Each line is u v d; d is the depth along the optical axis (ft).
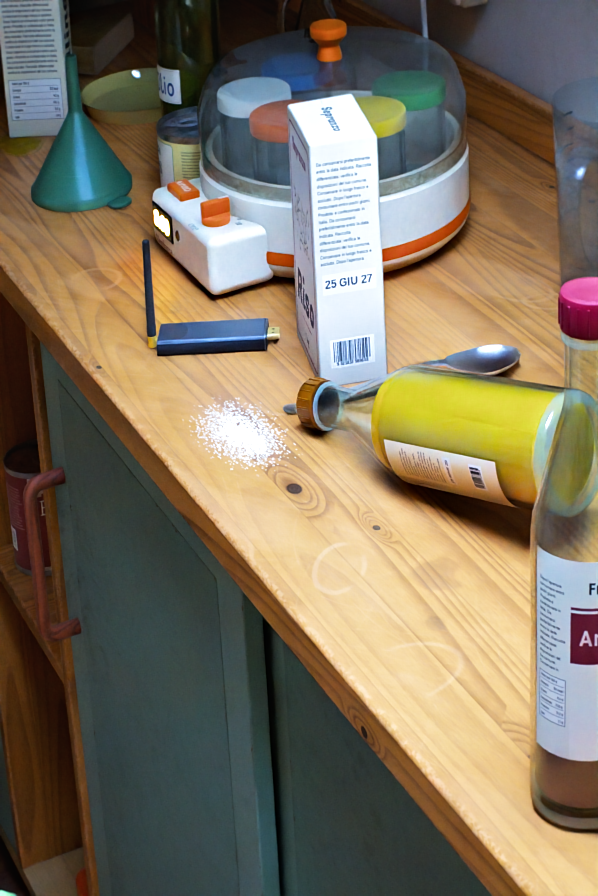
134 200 6.224
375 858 4.505
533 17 6.256
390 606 4.168
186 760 5.479
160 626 5.444
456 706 3.851
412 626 4.098
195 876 5.639
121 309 5.531
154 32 7.719
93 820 6.662
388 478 4.626
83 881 7.405
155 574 5.387
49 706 7.704
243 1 8.010
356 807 4.551
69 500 6.081
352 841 4.620
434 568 4.281
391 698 3.889
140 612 5.599
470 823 3.554
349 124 4.899
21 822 7.818
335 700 4.045
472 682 3.915
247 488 4.632
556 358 5.090
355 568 4.304
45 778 7.804
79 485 5.930
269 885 5.101
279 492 4.606
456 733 3.777
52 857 7.943
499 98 6.467
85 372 5.257
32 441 7.224
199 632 5.129
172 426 4.919
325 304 4.950
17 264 5.858
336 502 4.549
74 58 6.151
